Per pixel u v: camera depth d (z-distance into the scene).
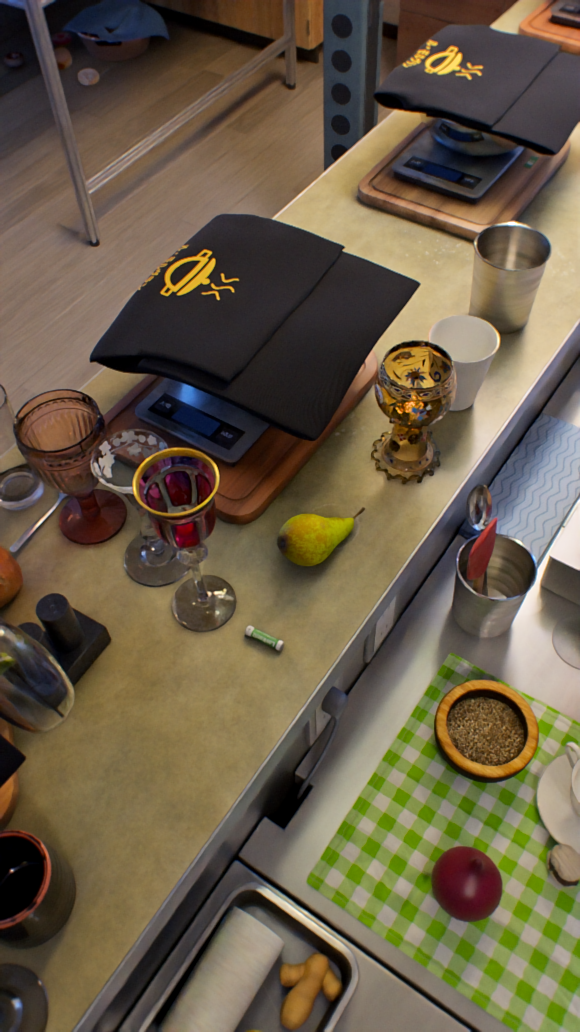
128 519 0.985
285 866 0.941
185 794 0.792
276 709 0.840
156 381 1.095
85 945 0.718
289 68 3.476
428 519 0.973
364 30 2.170
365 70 2.267
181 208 3.056
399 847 0.947
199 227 2.986
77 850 0.765
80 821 0.780
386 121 1.488
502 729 0.986
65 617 0.809
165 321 0.967
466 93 1.262
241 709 0.841
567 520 1.117
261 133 3.342
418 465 1.003
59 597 0.816
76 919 0.731
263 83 3.576
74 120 3.442
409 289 1.016
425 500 0.989
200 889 0.891
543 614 1.121
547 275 1.225
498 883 0.876
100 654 0.882
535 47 1.331
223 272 1.029
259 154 3.254
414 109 1.263
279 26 3.568
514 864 0.935
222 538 0.965
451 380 0.898
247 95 3.521
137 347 0.948
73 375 2.562
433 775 0.996
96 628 0.865
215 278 1.022
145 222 3.012
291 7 3.280
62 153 3.298
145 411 1.030
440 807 0.974
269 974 0.878
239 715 0.837
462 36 1.357
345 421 1.067
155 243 2.938
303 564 0.912
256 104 3.475
